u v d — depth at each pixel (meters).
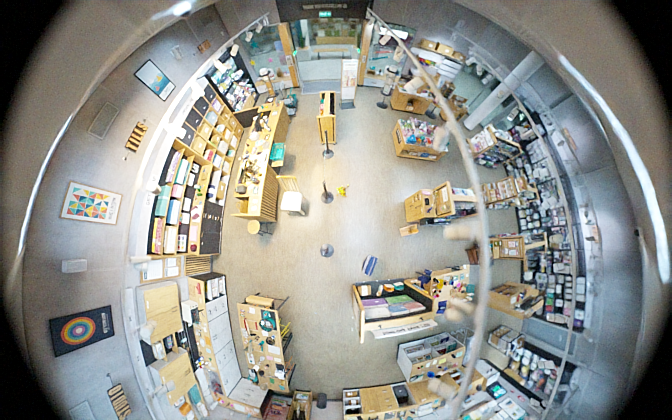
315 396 2.391
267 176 2.858
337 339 2.866
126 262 0.535
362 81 4.235
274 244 3.330
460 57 2.566
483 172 3.834
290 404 2.058
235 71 2.985
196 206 2.519
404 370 2.156
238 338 2.753
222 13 1.432
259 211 2.548
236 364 2.408
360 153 3.811
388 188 3.621
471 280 3.111
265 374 1.860
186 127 1.826
